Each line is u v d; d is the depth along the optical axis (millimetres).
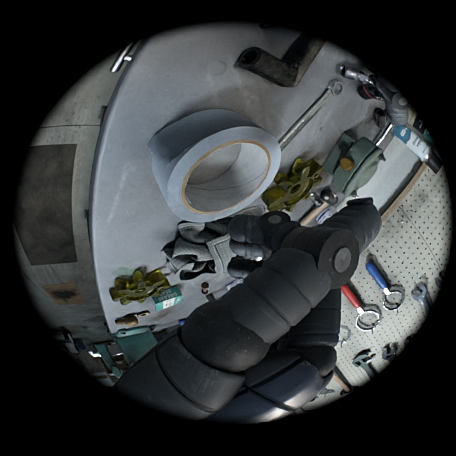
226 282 646
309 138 249
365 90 166
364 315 548
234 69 120
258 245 106
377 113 254
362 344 529
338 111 224
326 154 308
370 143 248
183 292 509
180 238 266
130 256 256
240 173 214
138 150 145
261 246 105
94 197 153
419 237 409
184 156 125
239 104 156
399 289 456
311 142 259
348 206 58
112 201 170
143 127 130
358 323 562
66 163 748
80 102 546
